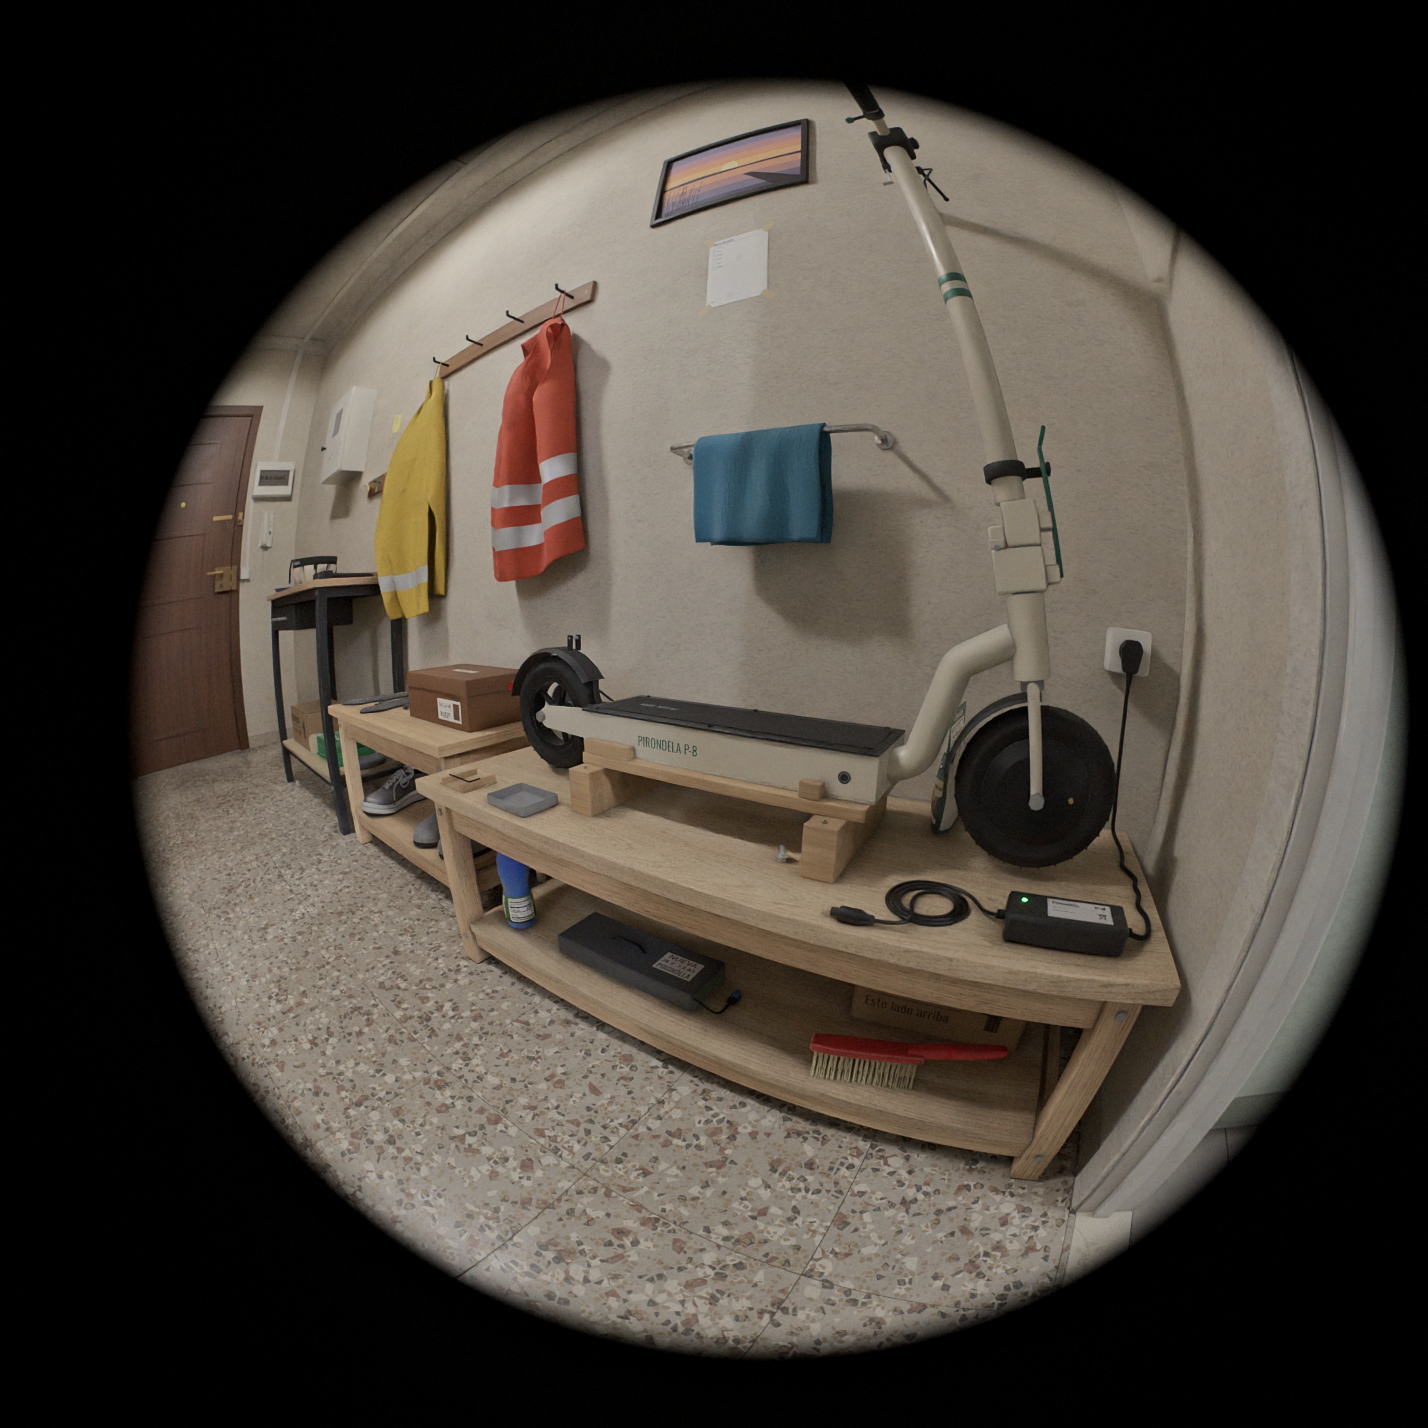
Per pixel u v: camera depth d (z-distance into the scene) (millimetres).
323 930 934
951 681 639
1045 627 588
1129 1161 382
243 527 1898
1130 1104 456
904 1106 594
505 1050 753
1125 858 675
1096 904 498
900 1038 735
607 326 1056
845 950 540
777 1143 631
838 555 927
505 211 1172
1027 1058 657
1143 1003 400
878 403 841
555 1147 572
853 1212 498
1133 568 709
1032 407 727
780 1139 639
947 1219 465
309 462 2112
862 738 709
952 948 500
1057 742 595
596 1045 810
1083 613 761
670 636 1112
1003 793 625
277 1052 527
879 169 697
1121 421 662
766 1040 735
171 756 1606
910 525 862
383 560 1357
